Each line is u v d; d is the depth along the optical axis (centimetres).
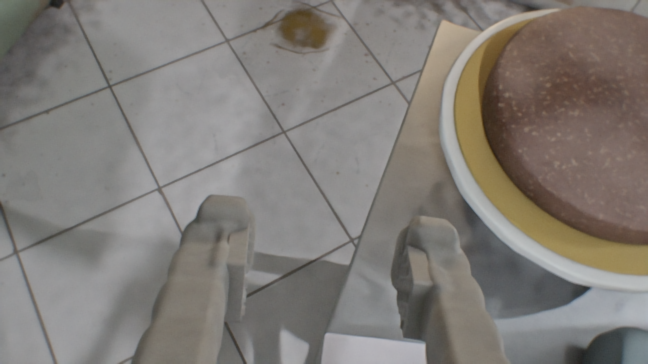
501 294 46.7
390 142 153.6
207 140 150.5
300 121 155.0
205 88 158.2
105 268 132.8
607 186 38.2
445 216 49.7
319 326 129.5
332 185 146.5
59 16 167.0
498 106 41.2
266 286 133.1
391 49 168.7
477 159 42.8
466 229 49.2
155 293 130.8
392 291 46.3
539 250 40.1
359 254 47.6
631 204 37.7
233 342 126.7
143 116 152.7
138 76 158.7
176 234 137.7
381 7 176.3
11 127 148.8
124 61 160.8
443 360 11.3
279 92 159.1
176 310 11.5
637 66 42.9
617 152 39.3
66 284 130.5
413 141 53.1
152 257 134.7
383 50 168.4
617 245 40.2
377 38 170.4
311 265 136.1
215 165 147.1
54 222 137.3
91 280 131.3
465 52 48.1
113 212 139.4
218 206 15.8
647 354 37.7
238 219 15.8
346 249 138.6
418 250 16.0
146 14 169.4
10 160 144.3
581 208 37.9
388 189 50.6
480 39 48.9
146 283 131.7
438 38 59.2
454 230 16.1
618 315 46.5
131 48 163.1
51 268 132.0
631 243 39.7
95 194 141.3
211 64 162.2
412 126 53.9
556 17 45.2
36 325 125.9
